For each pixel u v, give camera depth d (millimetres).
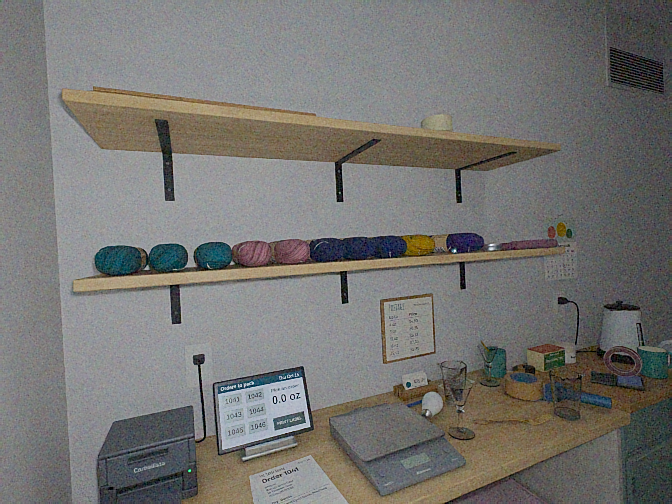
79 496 841
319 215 1095
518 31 1459
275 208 1039
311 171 1086
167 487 679
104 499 651
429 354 1243
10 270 600
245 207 1004
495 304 1392
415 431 848
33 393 662
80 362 844
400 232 1215
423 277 1253
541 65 1514
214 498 710
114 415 871
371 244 839
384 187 1191
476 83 1363
